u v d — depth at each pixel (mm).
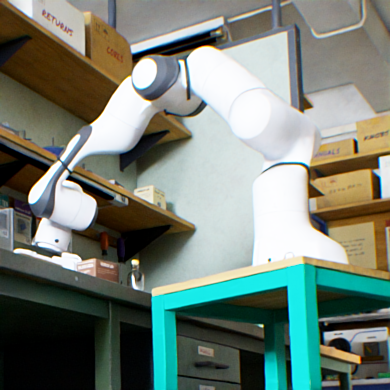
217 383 2073
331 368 3006
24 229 2459
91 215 2063
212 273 2945
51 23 2326
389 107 4992
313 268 1408
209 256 2959
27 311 1587
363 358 4734
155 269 3076
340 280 1456
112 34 2625
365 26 4046
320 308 1777
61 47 2331
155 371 1666
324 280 1427
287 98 2861
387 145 4765
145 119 1967
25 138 2348
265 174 1663
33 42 2300
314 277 1407
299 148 1683
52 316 1654
